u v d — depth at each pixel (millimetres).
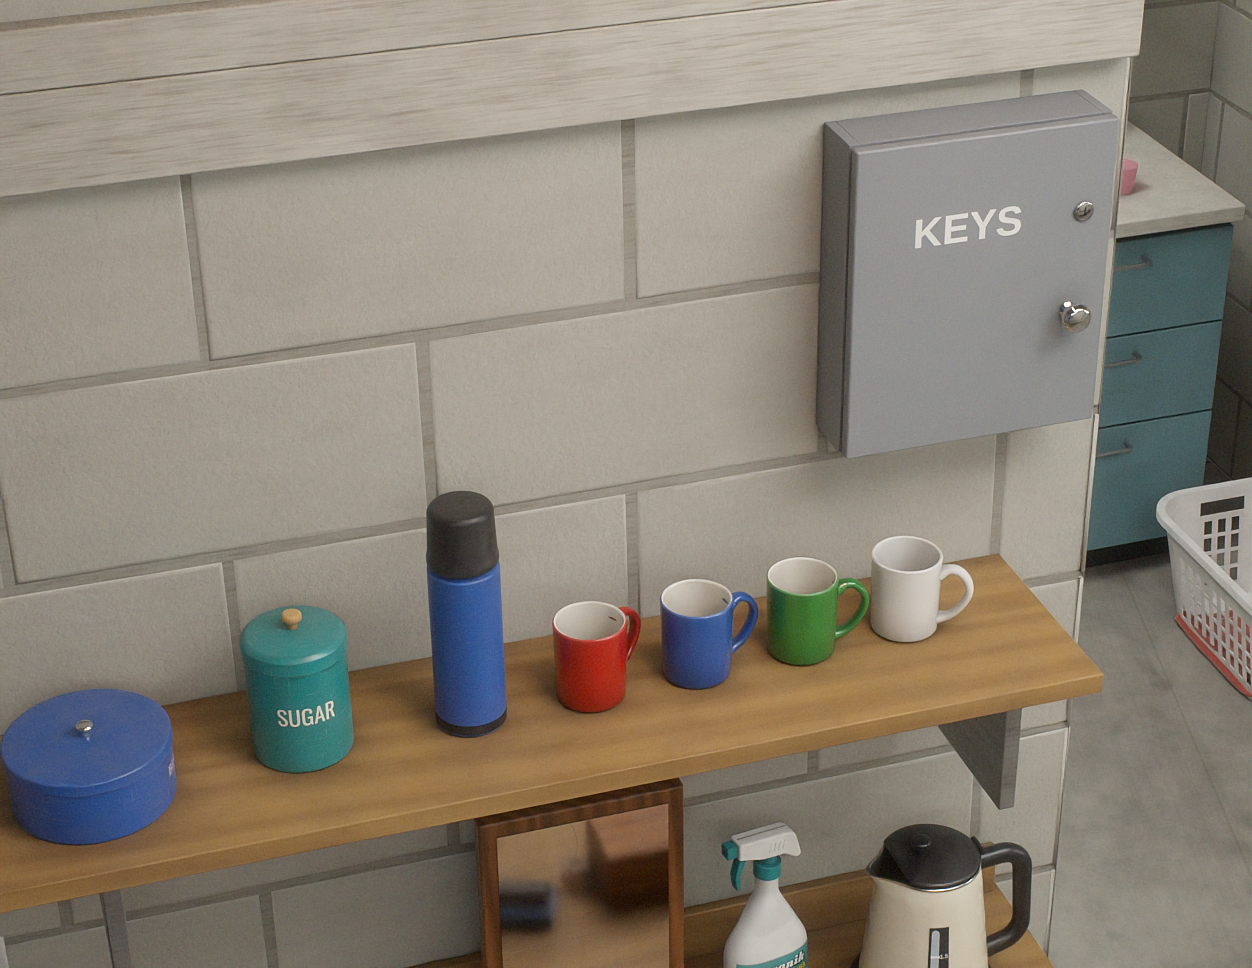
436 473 2548
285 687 2409
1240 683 5003
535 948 2720
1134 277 5029
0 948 2648
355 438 2498
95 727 2408
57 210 2284
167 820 2396
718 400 2613
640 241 2491
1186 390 5213
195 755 2493
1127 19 2508
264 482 2490
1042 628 2684
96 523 2452
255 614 2560
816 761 2900
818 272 2577
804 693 2578
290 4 2227
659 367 2570
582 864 2683
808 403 2651
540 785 2440
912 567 2693
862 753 2914
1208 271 5080
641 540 2667
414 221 2402
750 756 2505
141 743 2385
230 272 2368
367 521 2550
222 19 2214
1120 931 4350
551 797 2450
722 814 2892
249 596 2548
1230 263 5644
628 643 2600
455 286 2450
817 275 2578
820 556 2753
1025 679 2595
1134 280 5033
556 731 2522
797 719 2535
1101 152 2502
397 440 2515
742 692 2581
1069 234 2538
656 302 2533
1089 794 4710
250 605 2553
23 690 2518
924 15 2434
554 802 2651
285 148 2292
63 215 2288
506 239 2443
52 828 2356
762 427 2647
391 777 2455
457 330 2477
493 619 2458
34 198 2272
